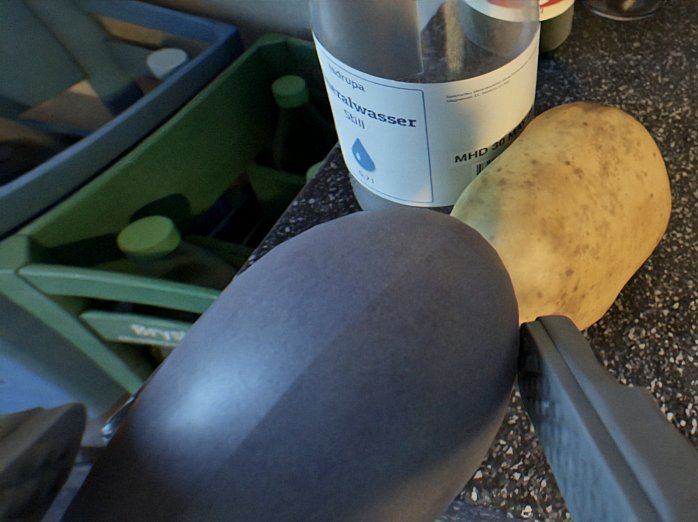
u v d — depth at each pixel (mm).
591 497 93
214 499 95
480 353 113
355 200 278
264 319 103
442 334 108
